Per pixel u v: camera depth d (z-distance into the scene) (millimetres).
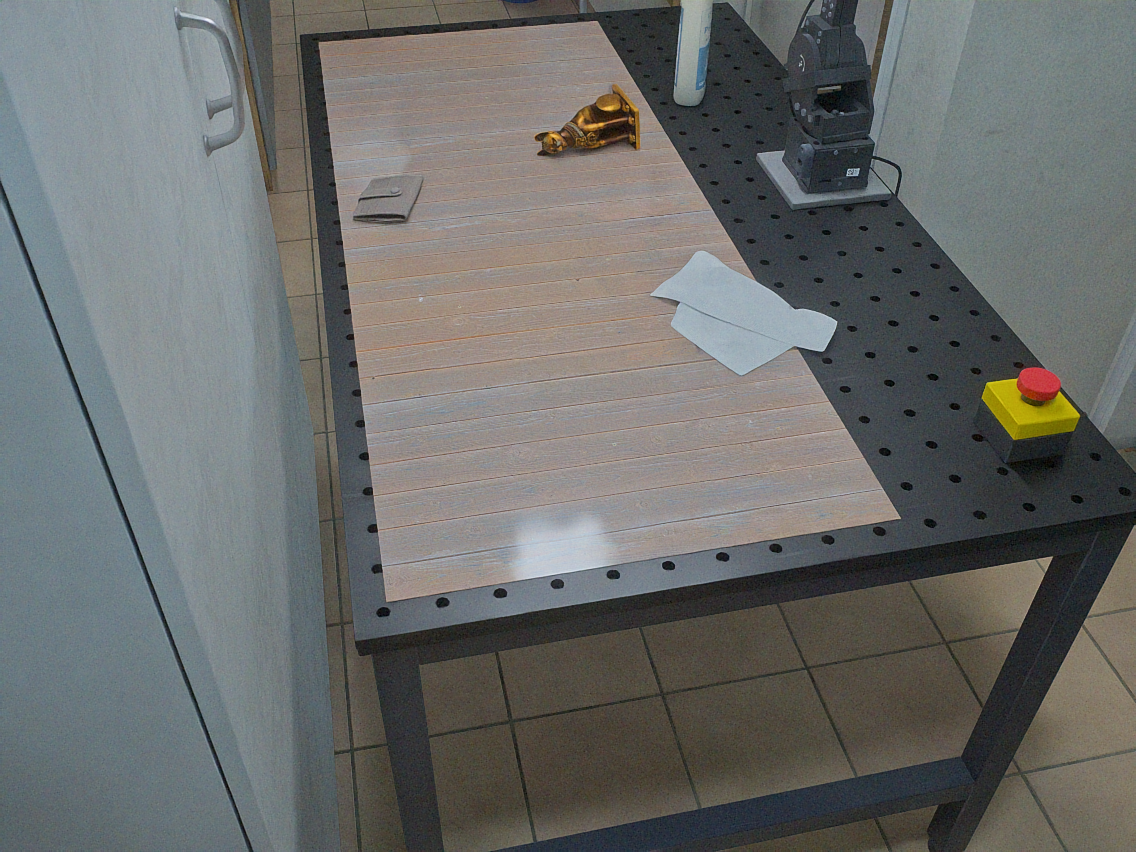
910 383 1210
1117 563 1990
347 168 1558
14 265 517
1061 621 1195
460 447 1125
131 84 739
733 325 1283
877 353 1250
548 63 1831
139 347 650
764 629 1872
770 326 1278
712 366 1228
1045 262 1914
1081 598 1173
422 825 1189
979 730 1387
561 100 1727
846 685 1788
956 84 1637
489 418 1159
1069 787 1655
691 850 1368
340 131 1642
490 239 1422
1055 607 1188
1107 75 1684
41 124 505
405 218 1443
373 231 1434
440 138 1628
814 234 1439
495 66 1820
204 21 1004
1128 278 1983
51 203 504
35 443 587
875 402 1186
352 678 1790
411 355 1239
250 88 2761
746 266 1380
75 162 558
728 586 1005
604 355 1242
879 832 1598
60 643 692
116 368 586
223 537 865
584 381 1207
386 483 1085
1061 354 2079
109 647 704
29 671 703
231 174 1289
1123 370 2088
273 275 1694
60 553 642
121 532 642
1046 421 1085
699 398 1187
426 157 1584
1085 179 1810
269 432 1318
